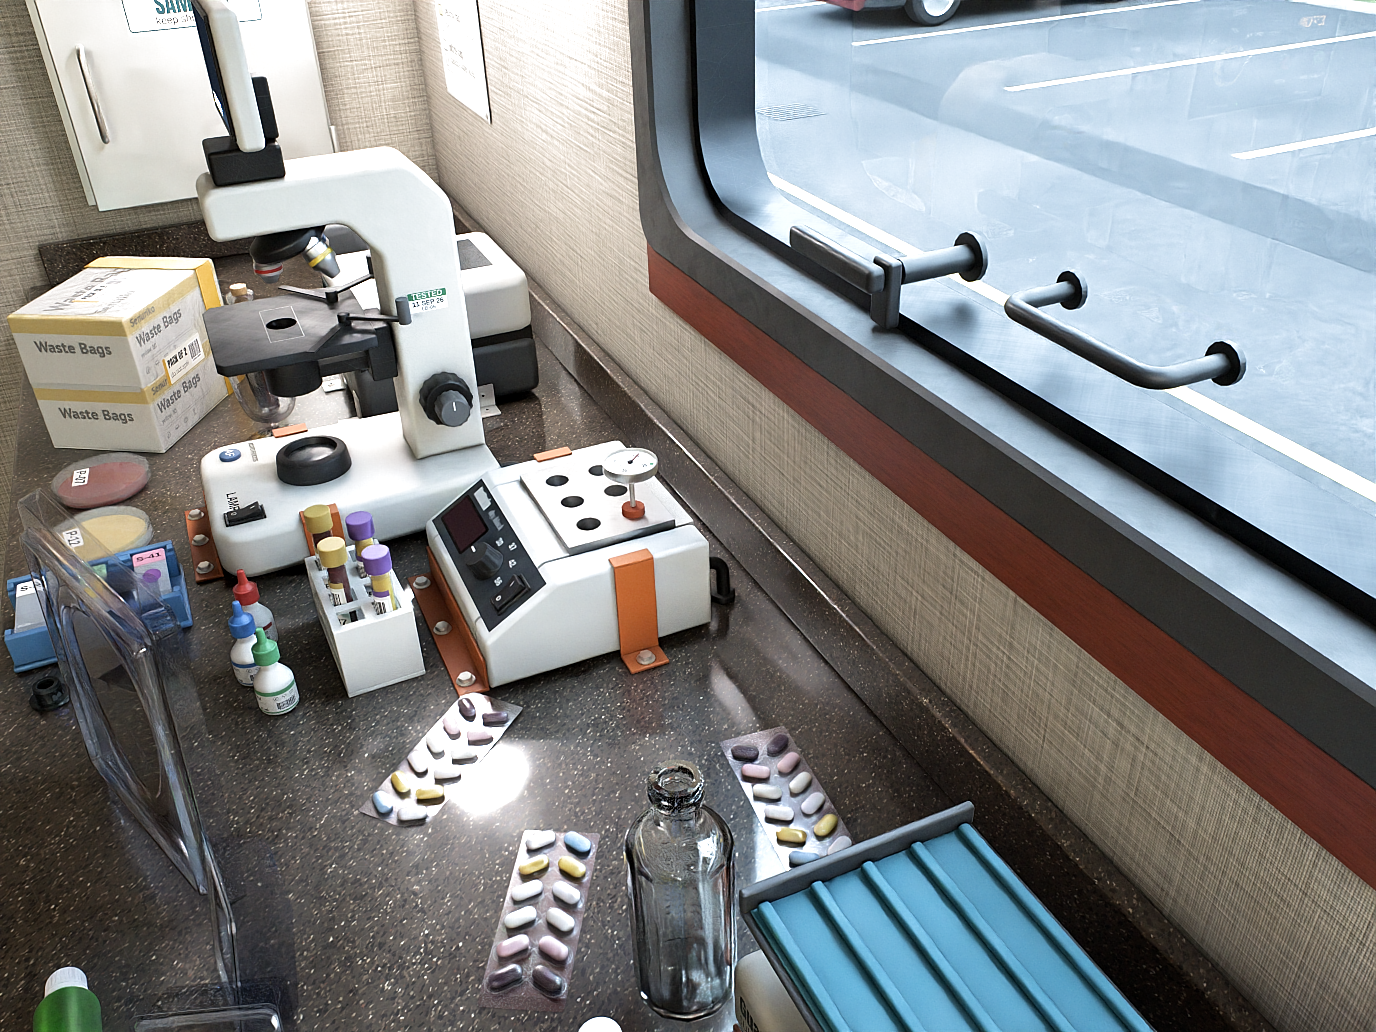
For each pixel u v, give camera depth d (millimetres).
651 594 897
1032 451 636
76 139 1541
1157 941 611
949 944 566
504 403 1311
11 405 1769
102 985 680
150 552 1016
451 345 1053
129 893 737
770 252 922
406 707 878
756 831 761
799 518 931
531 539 910
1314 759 500
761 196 998
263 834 775
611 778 807
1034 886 705
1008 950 555
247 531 1002
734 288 915
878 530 816
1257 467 589
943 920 578
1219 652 531
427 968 681
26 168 1629
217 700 893
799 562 919
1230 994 582
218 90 884
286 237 957
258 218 934
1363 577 507
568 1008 655
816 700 867
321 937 703
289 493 1054
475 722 858
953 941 567
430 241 1000
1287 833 532
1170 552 549
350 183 950
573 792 797
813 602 898
